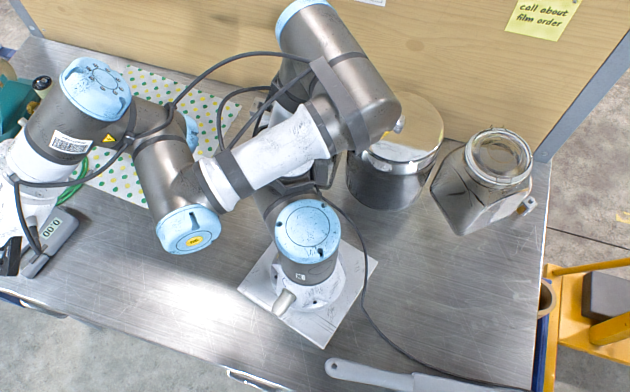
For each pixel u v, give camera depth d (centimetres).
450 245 83.5
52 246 82.3
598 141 194.6
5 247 51.3
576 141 194.8
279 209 64.6
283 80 53.6
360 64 46.2
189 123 54.0
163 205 45.5
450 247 83.3
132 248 84.1
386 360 74.7
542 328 124.7
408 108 76.8
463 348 75.4
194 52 95.5
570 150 192.8
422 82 82.7
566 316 144.0
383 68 82.8
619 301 139.9
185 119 53.6
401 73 82.5
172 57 99.2
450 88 81.9
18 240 51.4
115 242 84.7
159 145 48.4
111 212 87.5
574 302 145.9
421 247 83.4
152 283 81.1
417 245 83.6
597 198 182.5
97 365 156.5
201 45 92.9
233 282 81.0
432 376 67.9
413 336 76.3
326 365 68.1
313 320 76.5
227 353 75.5
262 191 66.8
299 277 67.4
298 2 50.4
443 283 80.3
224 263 82.6
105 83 43.8
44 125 44.2
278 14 79.6
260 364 74.7
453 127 90.4
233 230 85.5
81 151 46.7
